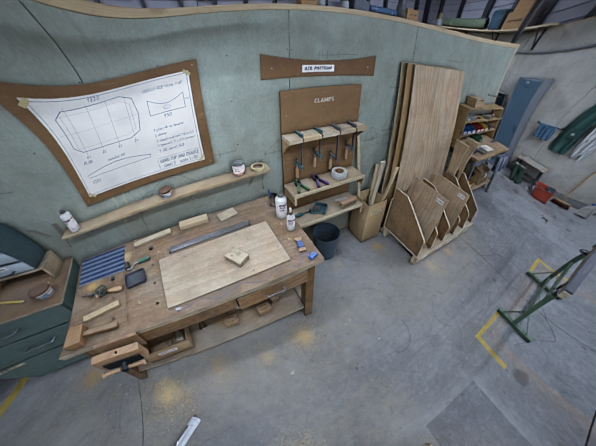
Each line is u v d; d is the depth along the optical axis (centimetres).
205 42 113.8
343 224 288.5
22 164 101.3
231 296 136.8
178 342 170.5
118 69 99.3
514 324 187.9
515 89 337.0
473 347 181.7
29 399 144.6
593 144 301.2
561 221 310.9
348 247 271.6
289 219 168.4
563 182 344.4
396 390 162.4
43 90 89.5
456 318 205.4
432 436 133.0
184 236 169.8
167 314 125.3
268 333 199.6
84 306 120.9
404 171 254.0
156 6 266.6
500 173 413.9
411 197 252.4
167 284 138.6
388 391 162.4
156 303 130.2
